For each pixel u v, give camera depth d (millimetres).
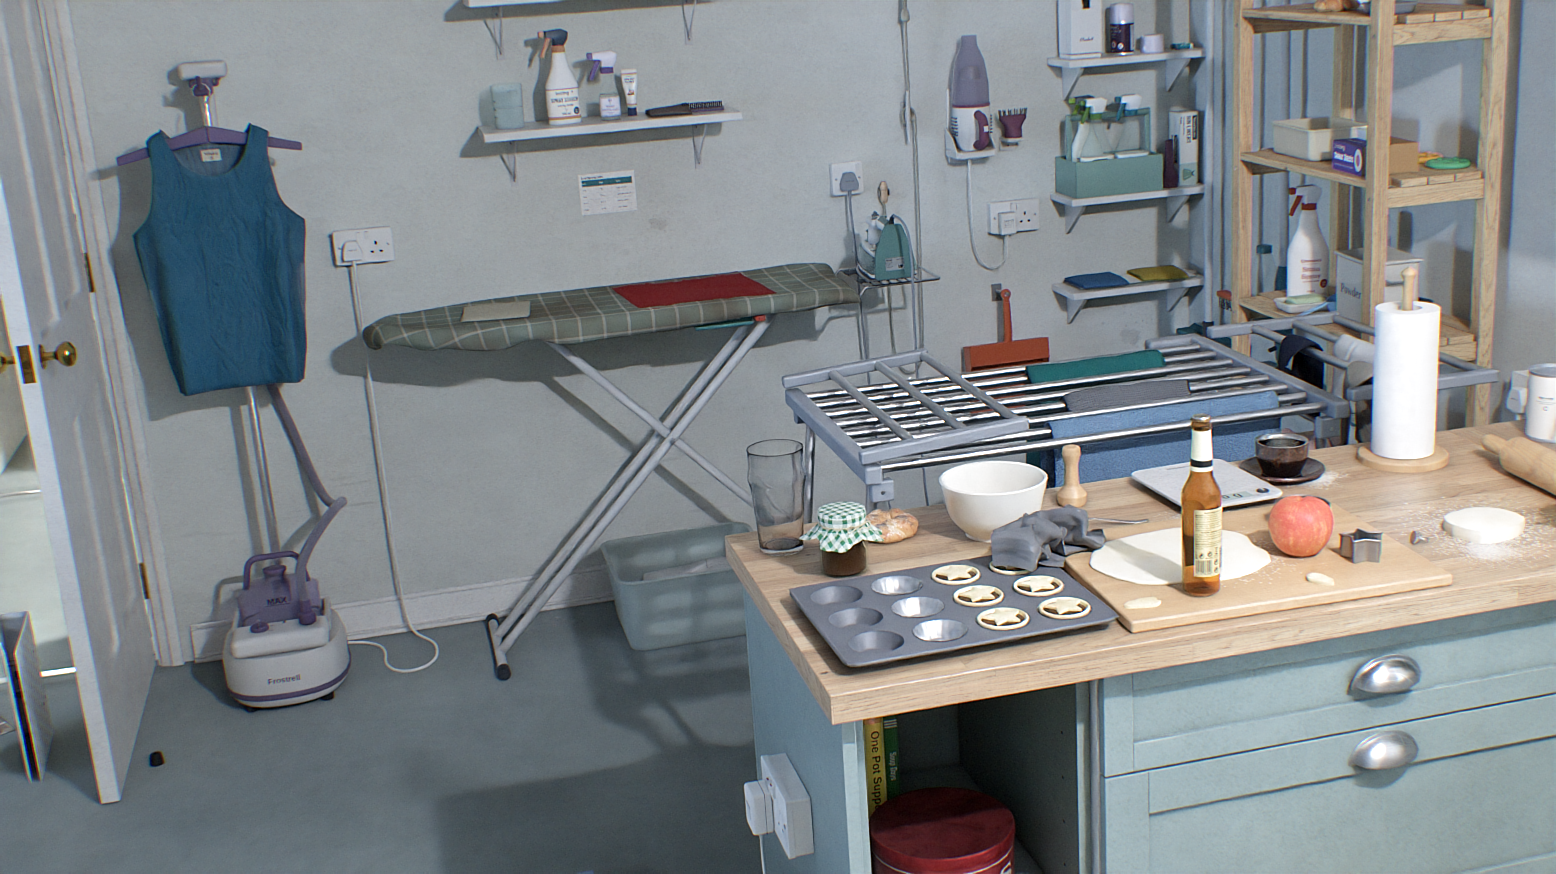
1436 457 2695
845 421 3040
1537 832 2422
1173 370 3254
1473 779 2369
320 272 4466
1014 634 2117
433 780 3889
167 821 3779
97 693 3794
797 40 4629
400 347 4568
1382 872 2370
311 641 4259
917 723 2711
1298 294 4074
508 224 4558
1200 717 2228
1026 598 2225
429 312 4395
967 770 2714
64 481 3715
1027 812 2456
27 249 3710
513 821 3685
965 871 2293
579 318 4214
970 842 2321
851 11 4646
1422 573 2236
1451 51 3744
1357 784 2320
